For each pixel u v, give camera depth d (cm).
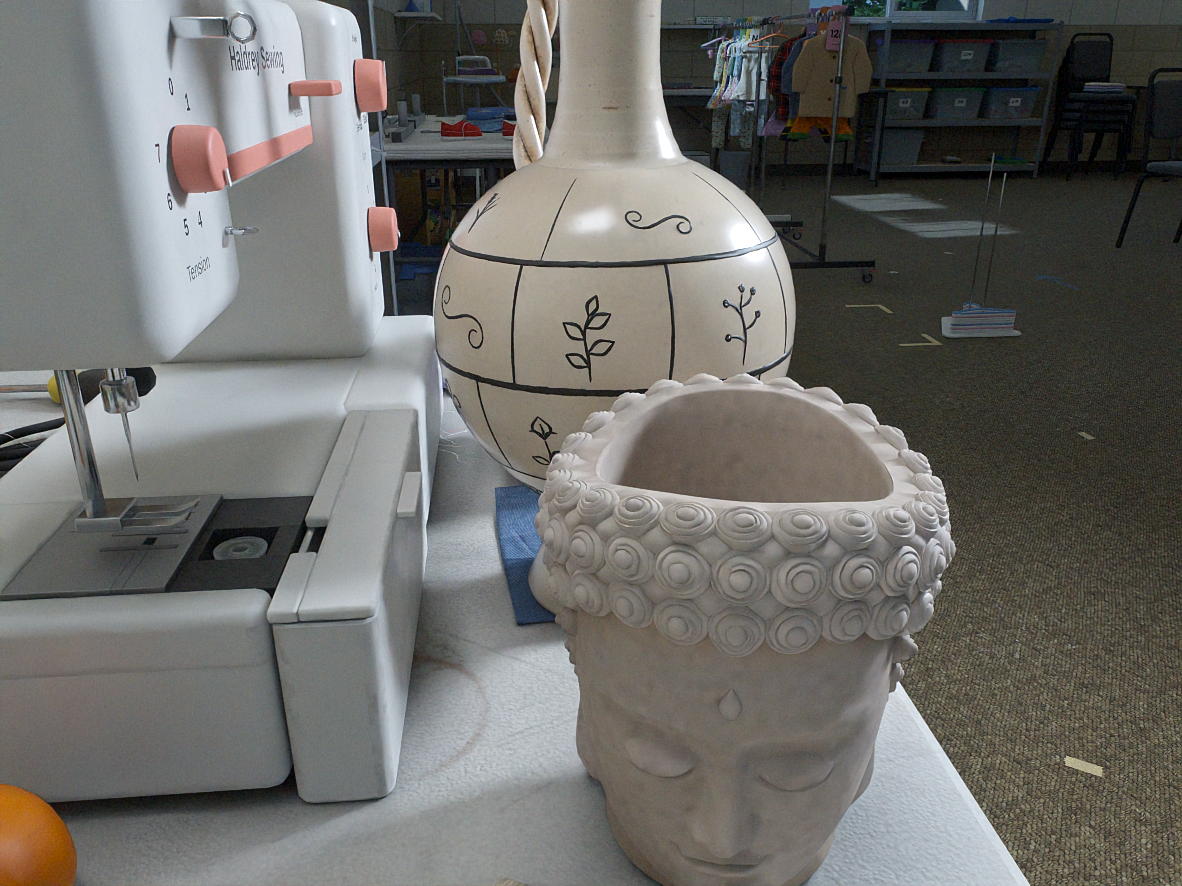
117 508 34.9
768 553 23.4
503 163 298.3
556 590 27.7
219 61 34.8
